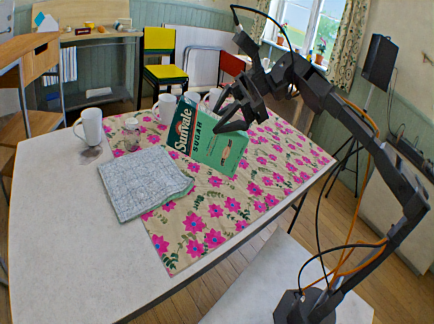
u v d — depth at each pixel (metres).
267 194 0.773
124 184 0.635
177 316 1.085
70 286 0.378
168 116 0.947
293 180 0.878
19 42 0.864
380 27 1.784
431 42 1.311
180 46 2.798
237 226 0.633
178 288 0.470
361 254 1.690
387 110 1.843
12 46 0.795
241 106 0.410
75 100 2.146
